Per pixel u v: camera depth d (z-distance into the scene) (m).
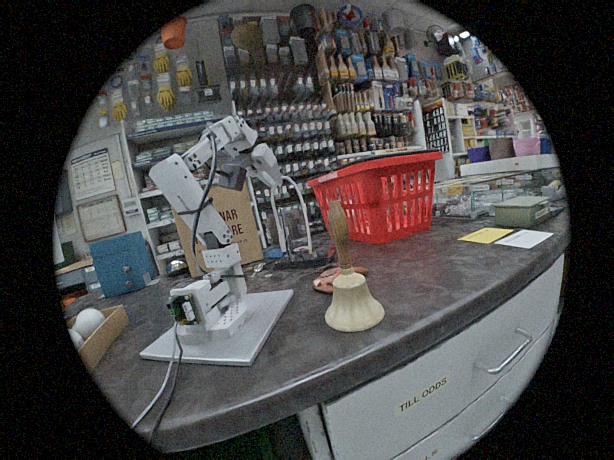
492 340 0.321
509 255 0.380
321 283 0.412
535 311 0.371
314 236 0.946
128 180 2.089
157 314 0.439
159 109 2.079
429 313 0.277
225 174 0.392
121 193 2.081
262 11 2.261
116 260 0.622
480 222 0.642
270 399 0.203
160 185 0.294
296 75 2.491
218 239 0.336
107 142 1.964
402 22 2.179
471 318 0.284
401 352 0.246
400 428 0.274
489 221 0.631
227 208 0.679
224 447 0.487
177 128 1.915
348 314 0.283
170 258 2.228
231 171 0.396
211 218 0.317
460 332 0.288
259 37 1.780
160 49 1.780
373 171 0.567
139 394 0.217
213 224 0.320
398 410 0.266
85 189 1.937
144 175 2.120
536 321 0.382
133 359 0.288
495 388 0.358
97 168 1.956
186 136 2.206
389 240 0.637
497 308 0.313
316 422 0.245
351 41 2.480
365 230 0.667
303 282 0.466
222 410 0.193
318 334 0.284
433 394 0.286
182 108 2.153
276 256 0.687
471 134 3.075
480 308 0.288
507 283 0.309
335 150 2.617
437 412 0.298
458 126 3.009
